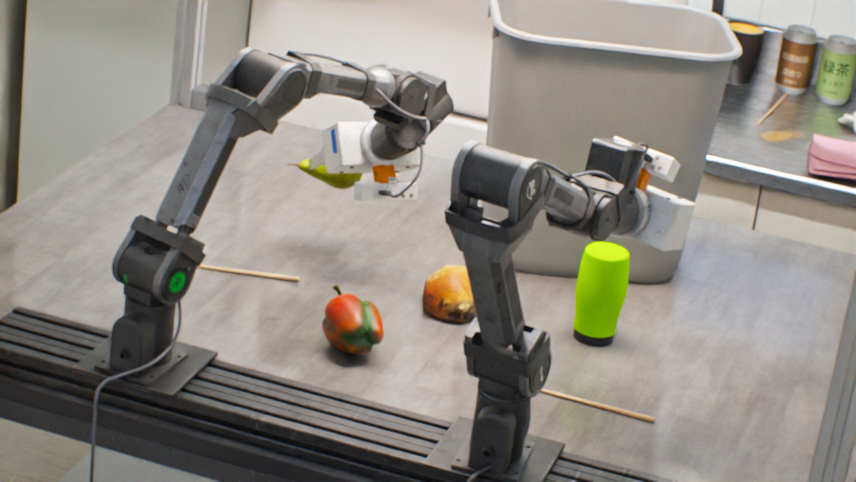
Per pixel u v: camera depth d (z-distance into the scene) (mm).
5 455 4004
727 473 2608
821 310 3114
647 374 2843
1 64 4067
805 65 3973
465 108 3691
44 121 4062
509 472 2441
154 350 2570
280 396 2572
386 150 2891
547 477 2463
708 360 2907
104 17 3938
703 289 3134
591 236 2482
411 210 3285
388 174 2929
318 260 3065
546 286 3076
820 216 3600
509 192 2213
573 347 2895
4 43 4058
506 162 2223
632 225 2582
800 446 2698
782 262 3270
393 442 2498
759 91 3990
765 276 3209
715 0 3898
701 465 2619
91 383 2576
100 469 3552
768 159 3637
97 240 3037
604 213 2471
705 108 2997
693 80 2968
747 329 3019
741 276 3198
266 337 2810
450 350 2840
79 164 3299
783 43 3978
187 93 3585
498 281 2289
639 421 2712
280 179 3340
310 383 2702
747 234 3361
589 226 2468
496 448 2425
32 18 3989
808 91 4030
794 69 3974
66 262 2954
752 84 4026
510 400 2432
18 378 2609
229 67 2604
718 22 3128
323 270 3034
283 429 2506
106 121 4017
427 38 3667
